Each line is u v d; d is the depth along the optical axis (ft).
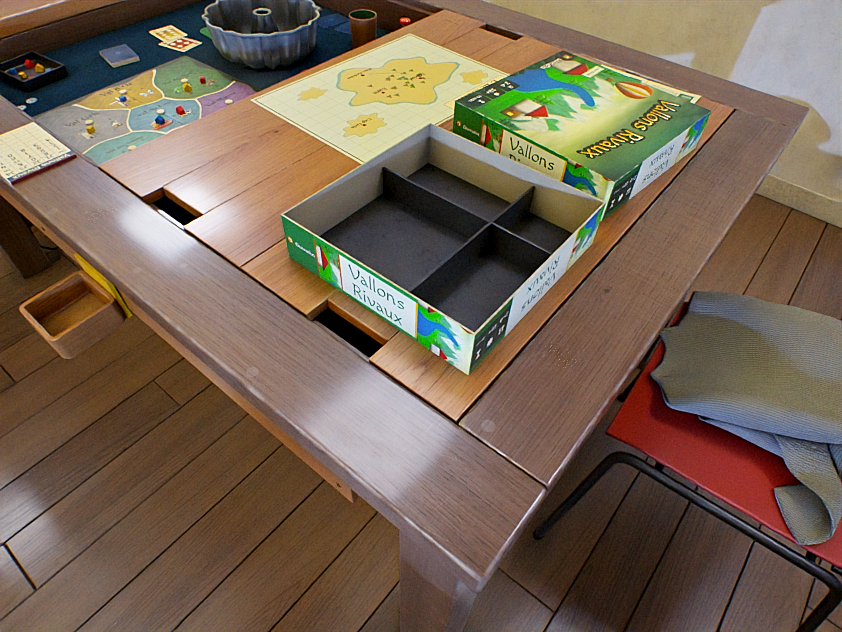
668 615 3.738
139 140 3.455
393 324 2.106
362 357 2.086
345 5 4.832
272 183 2.694
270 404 1.866
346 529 4.065
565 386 1.950
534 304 2.202
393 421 1.836
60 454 4.375
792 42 5.902
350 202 2.487
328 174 2.757
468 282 2.271
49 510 4.073
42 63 4.103
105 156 3.329
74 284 2.770
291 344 2.035
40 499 4.125
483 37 3.928
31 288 5.553
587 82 3.046
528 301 2.109
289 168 2.781
